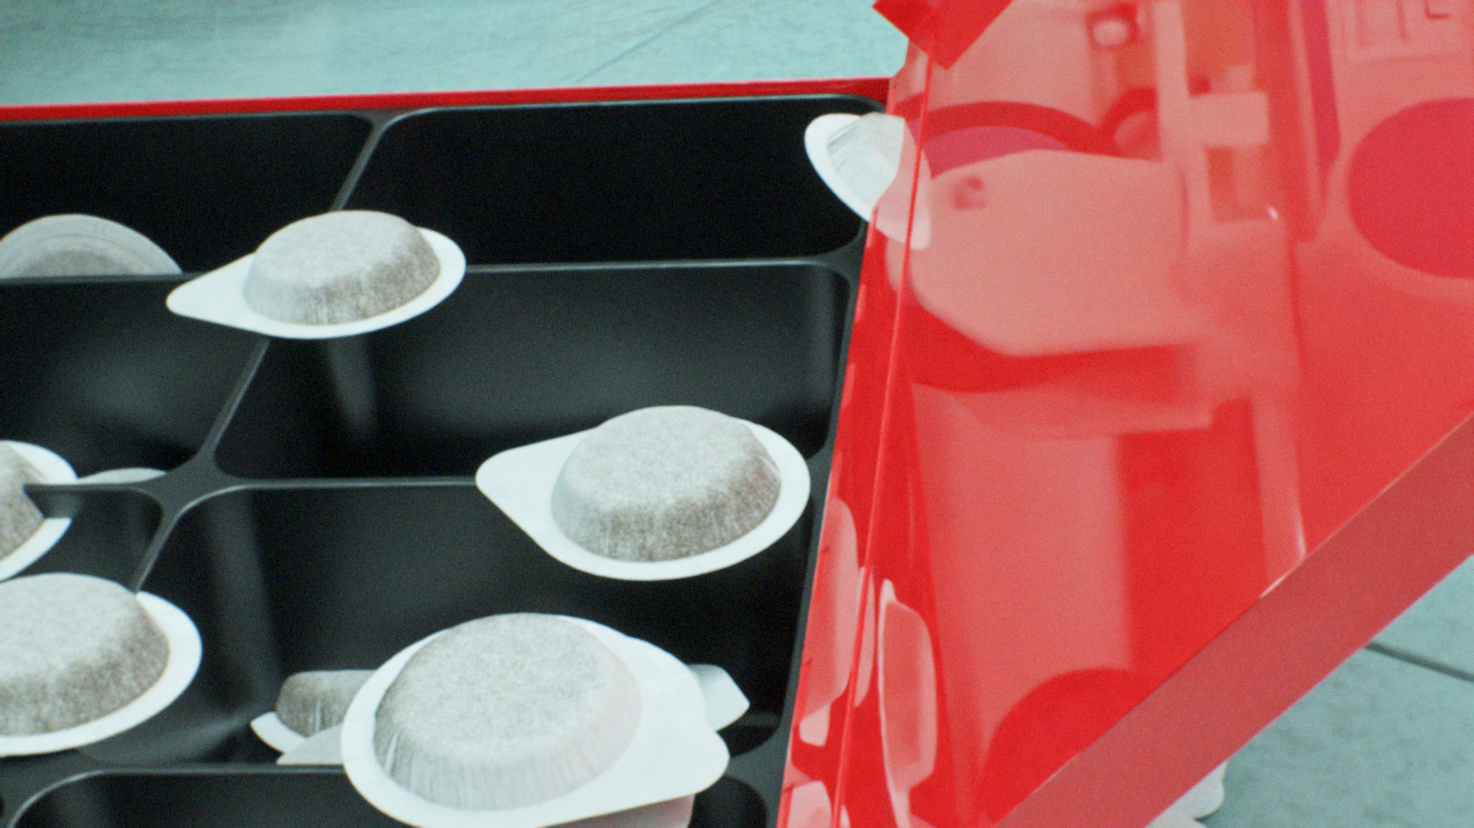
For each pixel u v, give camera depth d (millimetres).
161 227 727
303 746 531
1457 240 355
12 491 549
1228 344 396
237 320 606
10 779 466
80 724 476
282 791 463
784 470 530
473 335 627
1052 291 475
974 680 396
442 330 628
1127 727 320
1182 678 315
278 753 558
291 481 545
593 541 512
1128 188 476
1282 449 360
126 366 641
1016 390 459
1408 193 377
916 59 663
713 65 876
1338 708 566
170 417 646
